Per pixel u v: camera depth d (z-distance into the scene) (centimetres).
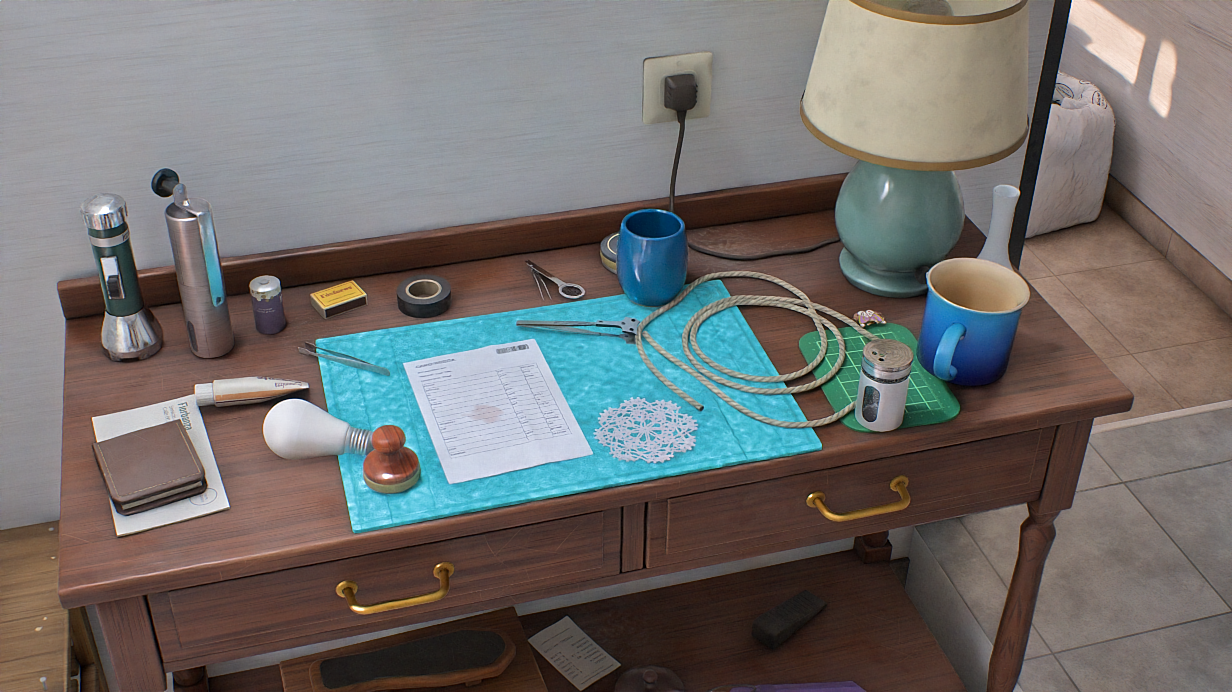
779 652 205.8
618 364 158.8
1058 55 187.2
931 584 226.7
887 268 168.1
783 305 168.4
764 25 172.3
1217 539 227.6
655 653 205.5
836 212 170.6
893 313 168.1
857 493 155.9
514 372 157.4
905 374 146.4
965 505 162.9
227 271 167.7
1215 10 300.3
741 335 163.5
